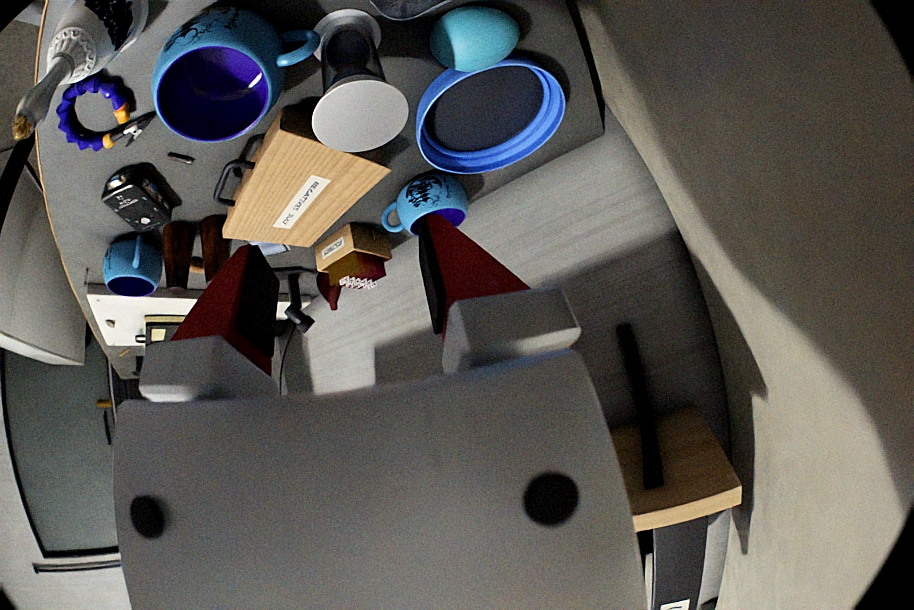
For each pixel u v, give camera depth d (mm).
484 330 51
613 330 399
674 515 148
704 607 179
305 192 312
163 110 130
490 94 287
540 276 470
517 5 181
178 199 281
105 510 751
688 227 283
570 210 443
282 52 151
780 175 79
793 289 95
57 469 569
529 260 482
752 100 74
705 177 182
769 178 91
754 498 150
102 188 191
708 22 67
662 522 153
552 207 460
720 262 216
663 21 105
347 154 276
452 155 374
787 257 96
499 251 514
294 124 230
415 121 312
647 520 161
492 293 59
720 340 271
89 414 955
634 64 195
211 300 57
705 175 180
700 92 121
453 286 60
